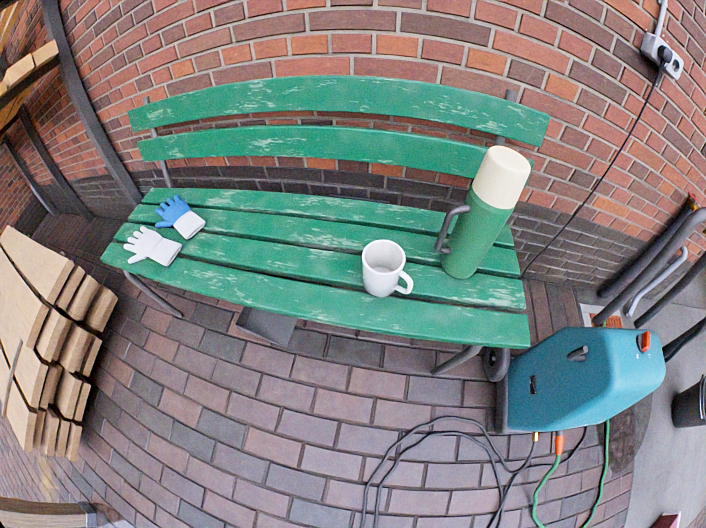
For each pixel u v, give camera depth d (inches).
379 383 32.80
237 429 28.23
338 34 17.75
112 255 23.49
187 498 20.68
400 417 30.07
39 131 24.46
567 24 10.84
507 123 18.63
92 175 38.14
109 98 22.55
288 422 29.39
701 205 14.91
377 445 27.87
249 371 33.29
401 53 18.55
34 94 15.48
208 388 31.20
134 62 18.57
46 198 49.54
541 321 37.28
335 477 25.39
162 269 22.35
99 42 13.94
